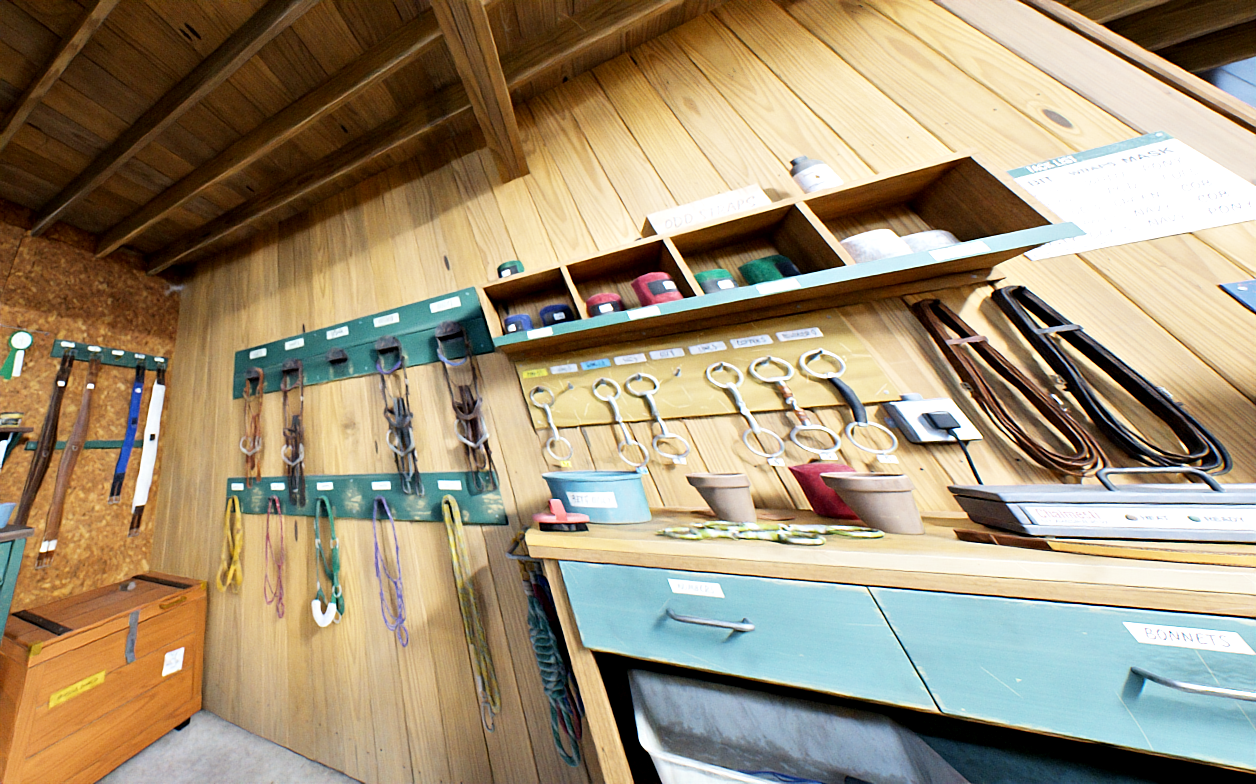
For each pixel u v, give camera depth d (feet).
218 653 5.859
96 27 4.048
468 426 4.687
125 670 4.985
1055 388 2.687
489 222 5.653
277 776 4.443
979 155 2.777
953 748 2.446
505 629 3.998
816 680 2.007
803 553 2.161
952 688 1.796
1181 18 5.038
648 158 4.704
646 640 2.395
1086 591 1.692
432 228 6.209
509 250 5.331
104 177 6.160
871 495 2.387
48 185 7.116
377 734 4.320
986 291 2.984
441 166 6.533
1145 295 2.612
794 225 3.369
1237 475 2.268
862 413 3.049
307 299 7.336
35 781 4.038
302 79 5.419
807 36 4.188
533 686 3.714
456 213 6.041
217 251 9.773
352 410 5.931
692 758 2.670
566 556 2.743
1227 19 4.846
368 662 4.619
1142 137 2.810
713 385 3.650
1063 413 2.565
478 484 4.519
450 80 5.582
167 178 7.139
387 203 6.968
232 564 5.960
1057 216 2.506
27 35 4.645
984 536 2.060
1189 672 1.534
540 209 5.275
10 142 6.135
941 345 2.965
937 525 2.448
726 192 4.139
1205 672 1.518
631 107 5.024
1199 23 4.950
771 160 4.011
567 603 2.703
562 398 4.326
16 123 5.102
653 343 4.019
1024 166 3.068
